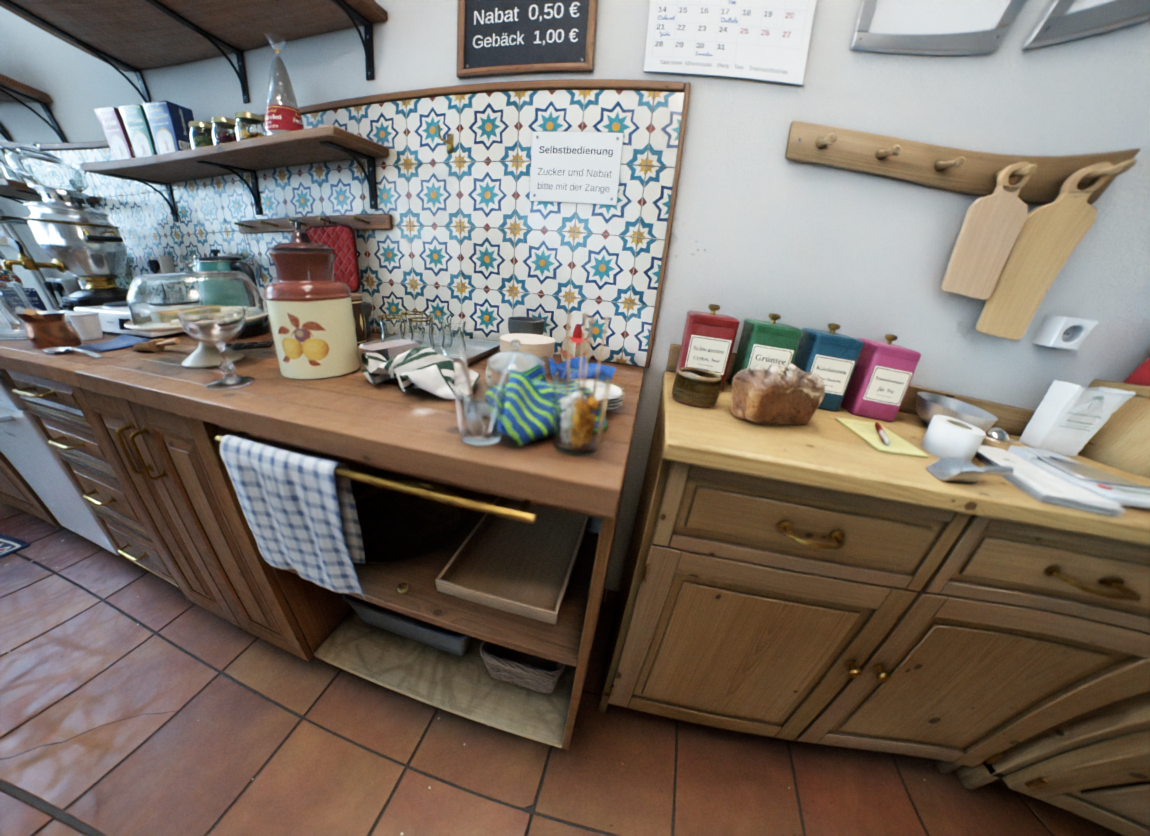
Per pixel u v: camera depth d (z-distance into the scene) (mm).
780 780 784
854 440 585
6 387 797
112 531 999
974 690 605
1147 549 419
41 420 836
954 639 567
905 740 723
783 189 692
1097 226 556
